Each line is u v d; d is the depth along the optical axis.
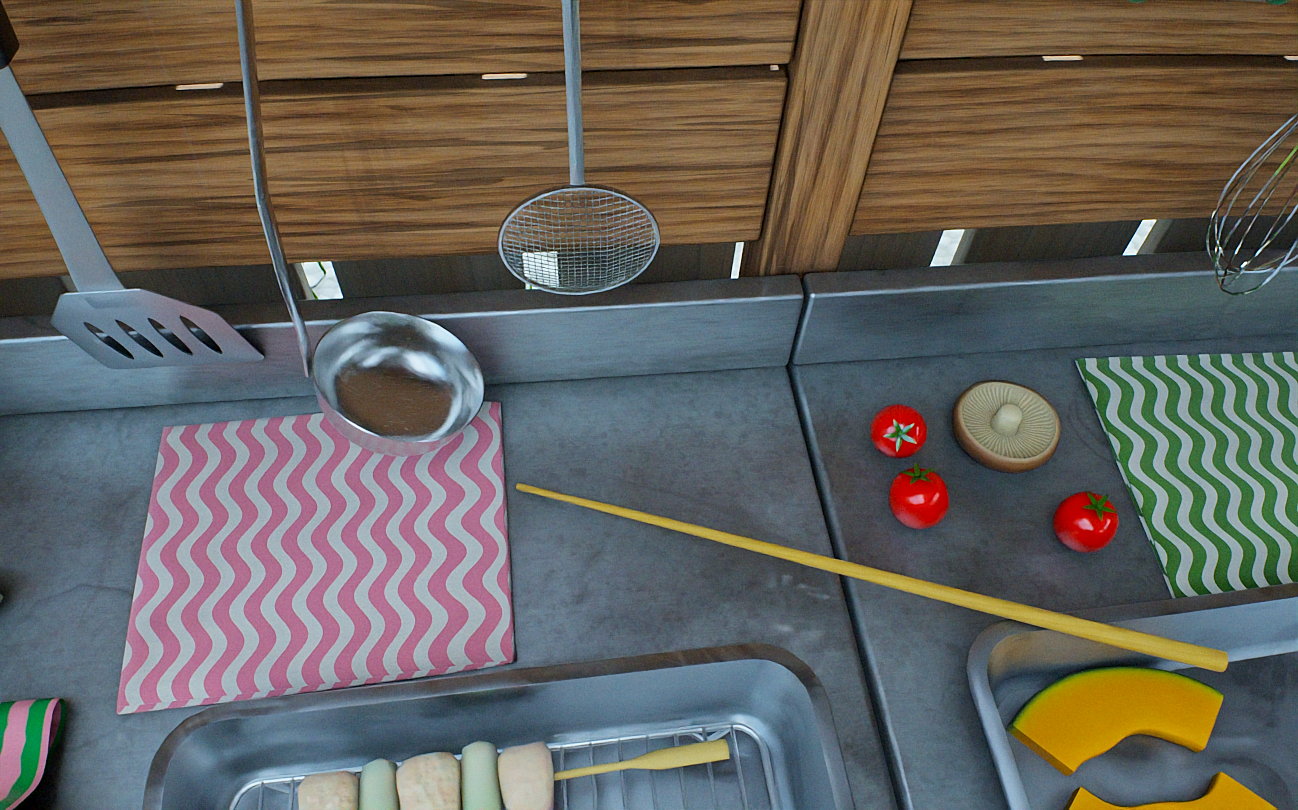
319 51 0.389
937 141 0.462
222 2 0.367
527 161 0.444
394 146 0.430
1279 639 0.451
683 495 0.496
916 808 0.409
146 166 0.423
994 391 0.525
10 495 0.481
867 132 0.445
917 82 0.434
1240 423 0.534
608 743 0.402
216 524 0.472
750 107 0.434
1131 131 0.471
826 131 0.442
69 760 0.406
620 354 0.523
